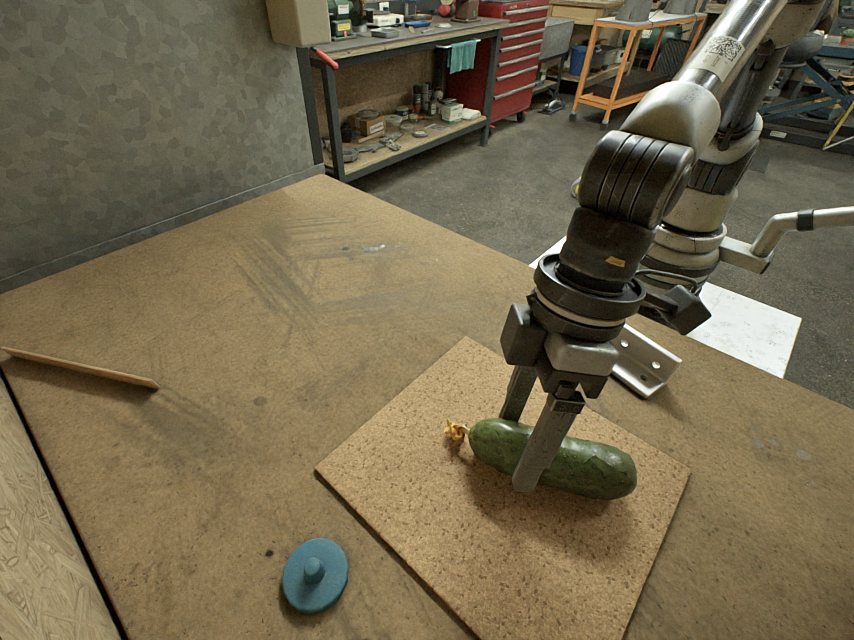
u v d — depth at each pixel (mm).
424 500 352
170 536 333
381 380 455
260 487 364
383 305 550
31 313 533
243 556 322
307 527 339
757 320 756
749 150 502
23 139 598
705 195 573
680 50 5020
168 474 372
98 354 480
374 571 315
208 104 760
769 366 672
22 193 624
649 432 408
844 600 303
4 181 604
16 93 572
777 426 414
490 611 293
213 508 350
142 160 722
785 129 3880
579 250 247
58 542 302
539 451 300
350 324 522
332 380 454
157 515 345
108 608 303
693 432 408
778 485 368
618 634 284
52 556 278
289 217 726
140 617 293
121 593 303
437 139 2993
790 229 578
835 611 298
